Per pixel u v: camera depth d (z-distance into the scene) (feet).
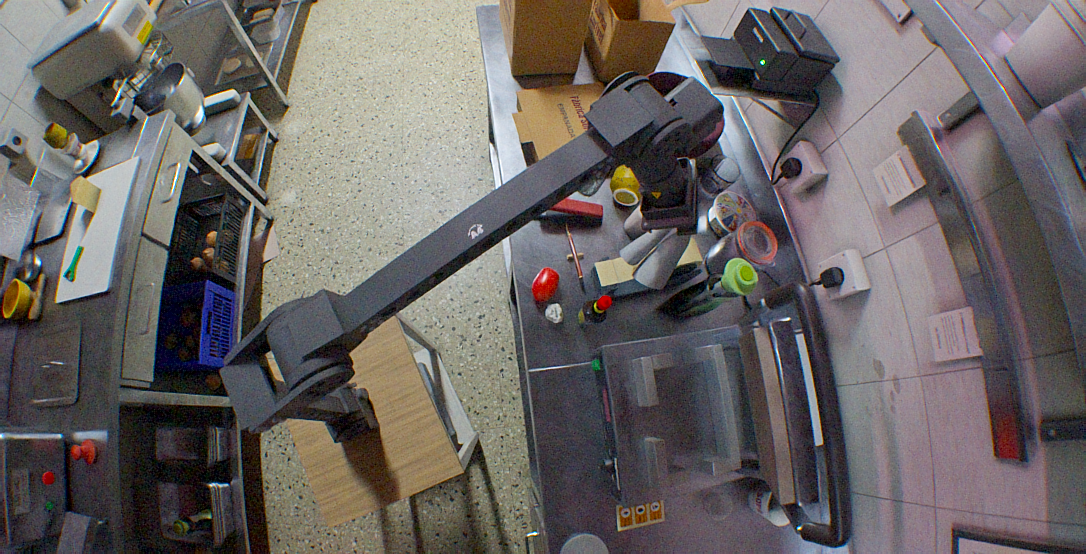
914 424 1.432
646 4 2.822
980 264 0.958
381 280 1.039
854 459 1.883
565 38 2.782
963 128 0.993
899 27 1.167
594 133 1.011
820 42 1.620
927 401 1.355
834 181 1.969
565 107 2.847
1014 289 0.847
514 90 3.123
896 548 1.397
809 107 2.021
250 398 1.042
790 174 2.165
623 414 2.048
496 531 4.711
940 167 1.101
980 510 0.907
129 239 2.845
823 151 2.015
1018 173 0.459
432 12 7.627
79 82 2.883
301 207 6.130
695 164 1.439
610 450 2.130
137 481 3.969
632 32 2.588
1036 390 0.716
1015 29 0.550
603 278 2.287
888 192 1.499
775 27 1.686
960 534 0.973
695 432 2.007
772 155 2.545
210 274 4.480
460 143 6.450
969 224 0.994
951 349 1.171
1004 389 0.833
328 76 7.057
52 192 3.094
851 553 1.727
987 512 0.863
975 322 1.005
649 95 0.963
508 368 5.357
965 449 1.072
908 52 1.172
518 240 2.705
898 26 1.170
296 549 4.574
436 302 5.635
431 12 7.628
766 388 1.290
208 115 5.244
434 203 6.106
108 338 2.562
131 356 2.773
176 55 5.412
